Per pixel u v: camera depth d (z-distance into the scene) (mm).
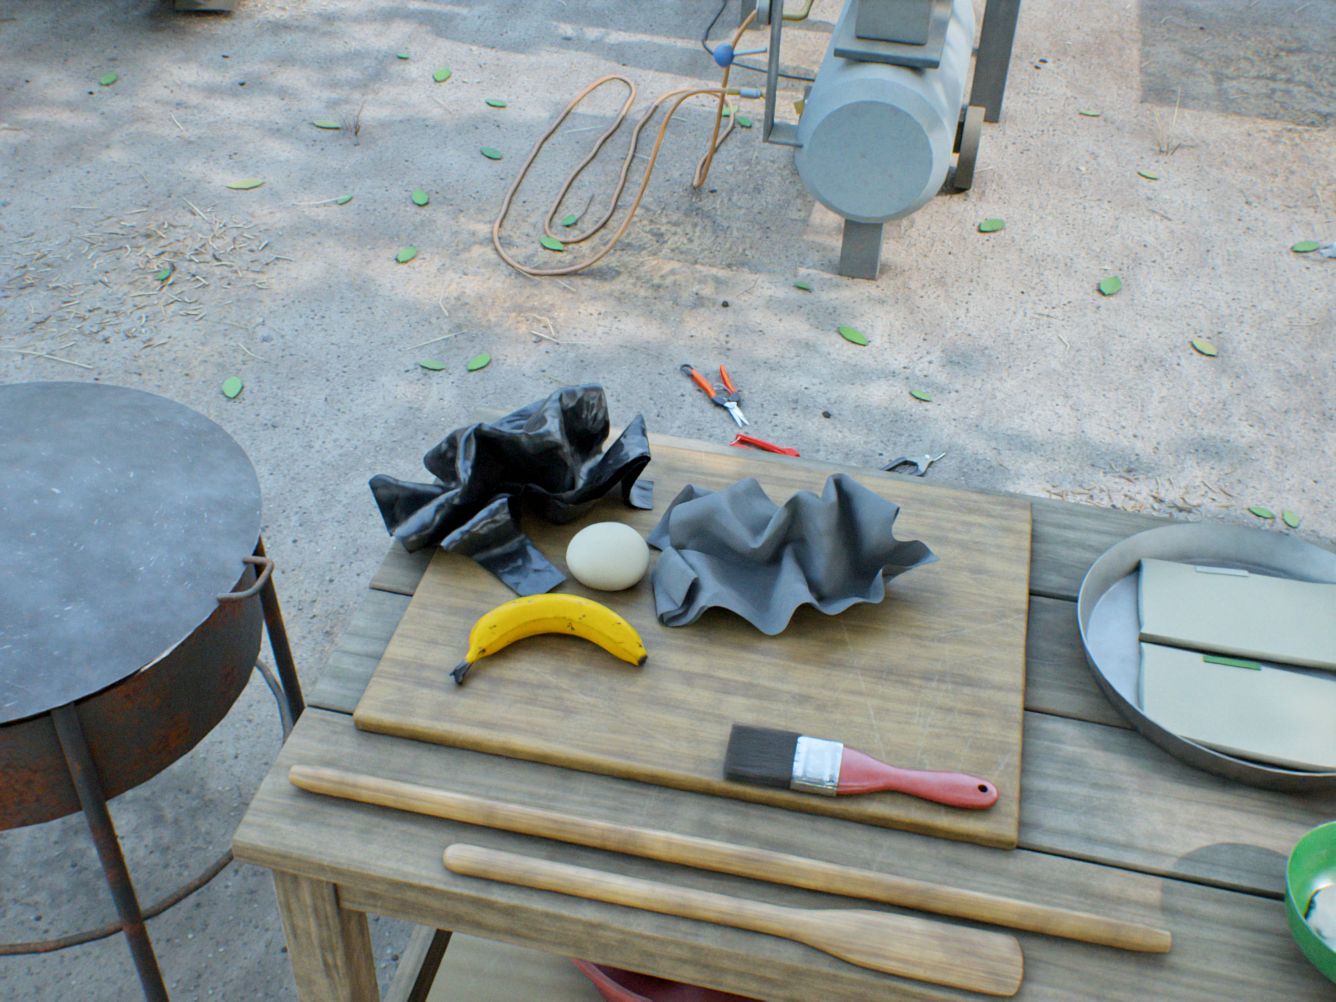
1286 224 3375
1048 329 3012
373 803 1243
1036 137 3671
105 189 3325
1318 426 2788
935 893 1166
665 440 1633
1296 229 3359
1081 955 1153
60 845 1986
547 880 1174
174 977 1842
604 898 1170
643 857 1210
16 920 1896
